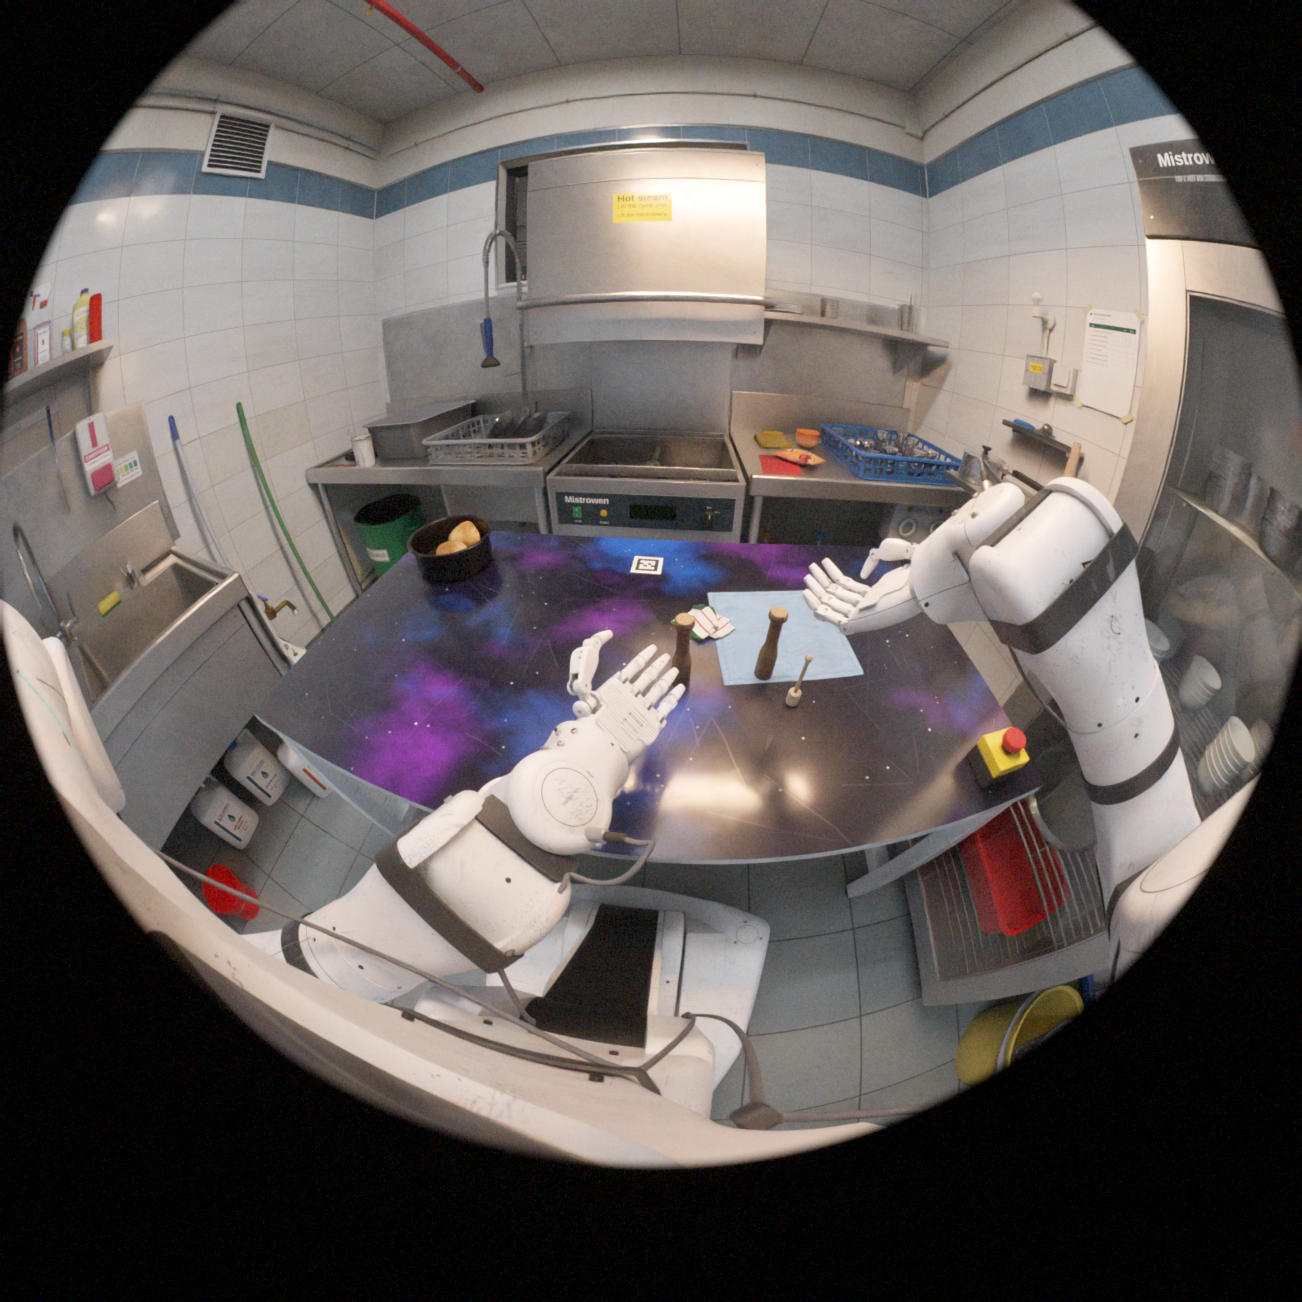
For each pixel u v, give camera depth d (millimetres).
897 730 453
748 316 926
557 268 908
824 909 605
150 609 457
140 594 424
